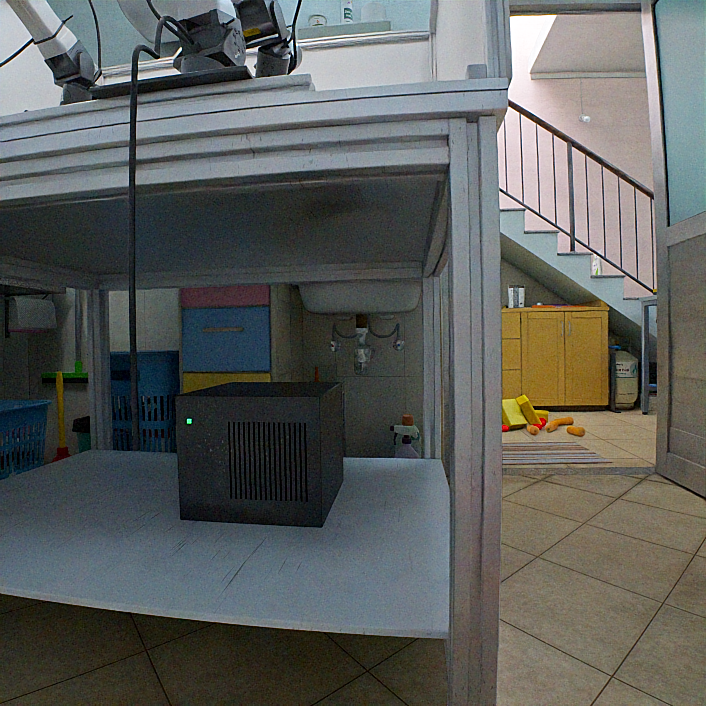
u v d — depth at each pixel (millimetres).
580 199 4050
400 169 446
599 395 3241
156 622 845
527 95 4080
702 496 1450
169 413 1534
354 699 654
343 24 1686
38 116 489
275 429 790
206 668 720
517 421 2675
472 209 440
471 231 440
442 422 1680
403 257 1181
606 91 3998
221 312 1453
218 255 1108
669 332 1634
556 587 952
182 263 1206
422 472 1111
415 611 529
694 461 1491
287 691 671
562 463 1922
